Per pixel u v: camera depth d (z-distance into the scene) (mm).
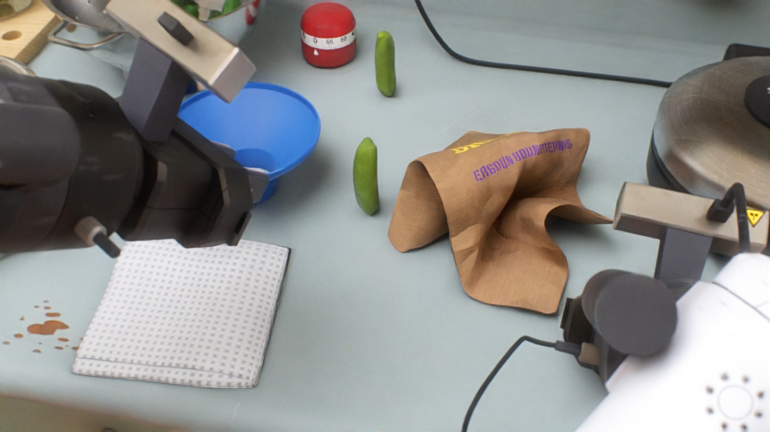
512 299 648
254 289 654
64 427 718
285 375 603
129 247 679
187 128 492
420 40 948
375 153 681
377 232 715
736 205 446
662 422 340
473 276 664
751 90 686
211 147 483
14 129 324
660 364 354
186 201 453
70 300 653
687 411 337
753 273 346
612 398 366
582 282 675
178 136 475
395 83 856
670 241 503
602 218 660
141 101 439
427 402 588
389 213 733
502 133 821
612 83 889
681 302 392
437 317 645
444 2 967
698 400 337
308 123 737
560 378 604
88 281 668
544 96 869
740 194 451
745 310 340
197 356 605
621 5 924
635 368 369
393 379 602
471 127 828
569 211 677
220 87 418
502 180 656
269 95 764
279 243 703
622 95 873
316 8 891
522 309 653
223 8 862
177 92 442
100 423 699
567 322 549
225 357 605
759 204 622
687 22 921
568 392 596
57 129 343
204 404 584
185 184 445
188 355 605
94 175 391
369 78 889
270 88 763
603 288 349
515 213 691
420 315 647
